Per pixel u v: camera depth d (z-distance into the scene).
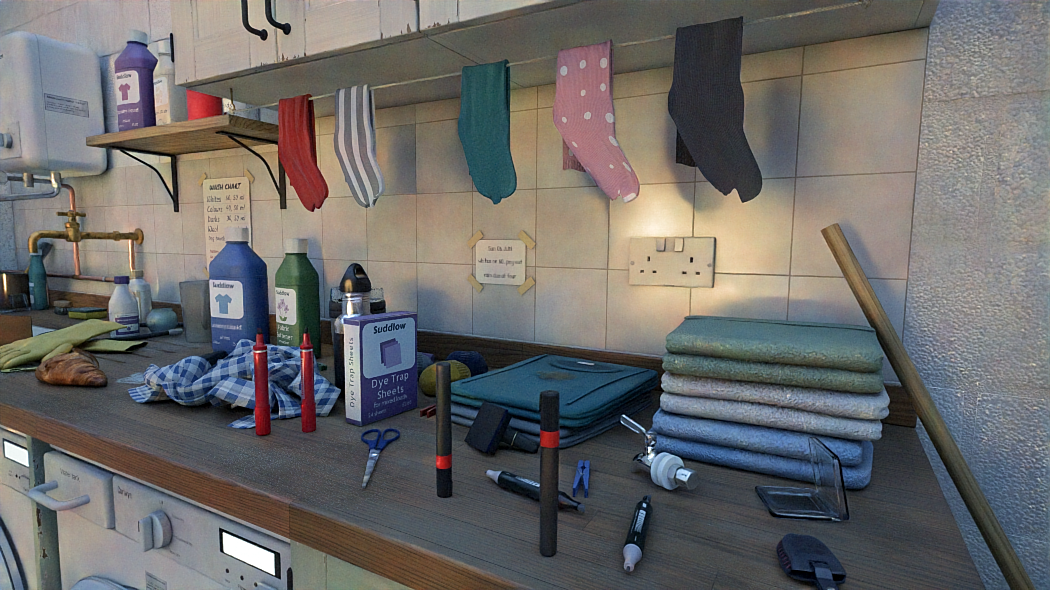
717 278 0.914
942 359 0.785
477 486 0.584
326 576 0.565
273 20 0.893
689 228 0.930
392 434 0.738
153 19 1.659
